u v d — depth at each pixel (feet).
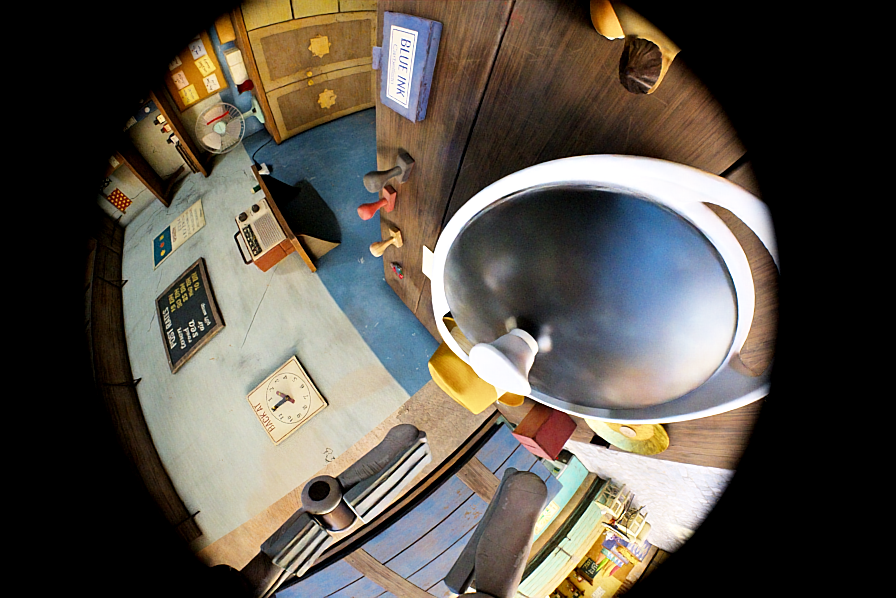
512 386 0.468
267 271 2.410
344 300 2.453
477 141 0.581
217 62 1.671
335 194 2.970
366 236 2.786
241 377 1.930
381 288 2.572
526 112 0.412
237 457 1.597
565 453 8.239
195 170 2.567
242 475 1.533
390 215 1.393
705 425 0.363
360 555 1.458
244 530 1.271
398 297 2.566
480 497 1.923
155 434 1.337
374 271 2.633
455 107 0.543
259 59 1.755
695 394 0.217
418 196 1.020
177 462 1.321
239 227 2.031
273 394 1.926
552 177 0.264
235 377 1.913
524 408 1.623
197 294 2.078
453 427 2.170
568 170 0.228
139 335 1.682
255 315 2.202
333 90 3.103
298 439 1.842
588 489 6.794
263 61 1.824
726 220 0.194
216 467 1.475
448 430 2.150
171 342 1.786
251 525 1.326
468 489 1.940
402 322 2.472
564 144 0.400
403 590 1.339
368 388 2.168
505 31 0.286
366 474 0.167
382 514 1.714
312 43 2.049
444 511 1.814
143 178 1.712
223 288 2.222
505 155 0.547
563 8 0.178
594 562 7.527
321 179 3.048
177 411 1.559
